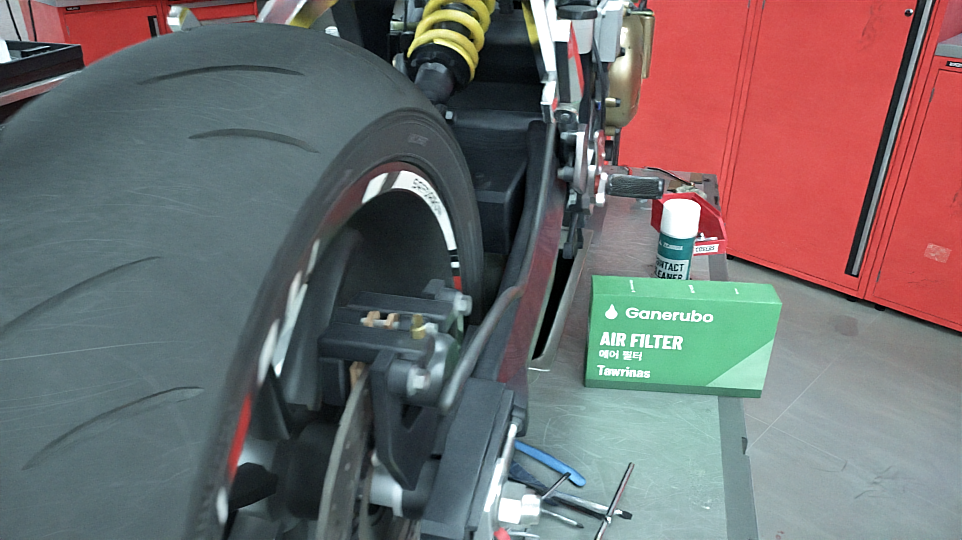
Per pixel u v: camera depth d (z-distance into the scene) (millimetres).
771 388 2297
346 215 420
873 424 2144
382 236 621
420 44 798
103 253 278
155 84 335
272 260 314
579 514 915
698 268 1517
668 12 2896
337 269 582
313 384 548
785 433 2106
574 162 815
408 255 647
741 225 2976
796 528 1791
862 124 2526
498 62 991
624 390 1143
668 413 1093
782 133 2733
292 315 2674
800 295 2830
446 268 662
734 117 2846
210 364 284
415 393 457
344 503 434
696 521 906
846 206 2656
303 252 359
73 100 327
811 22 2534
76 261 274
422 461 509
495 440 519
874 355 2465
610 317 1085
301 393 544
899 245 2575
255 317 310
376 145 426
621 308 1077
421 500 500
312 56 402
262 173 325
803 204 2766
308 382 547
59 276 271
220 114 331
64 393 258
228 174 315
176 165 306
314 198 350
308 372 549
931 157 2413
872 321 2661
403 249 640
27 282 268
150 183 297
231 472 325
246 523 508
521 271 643
